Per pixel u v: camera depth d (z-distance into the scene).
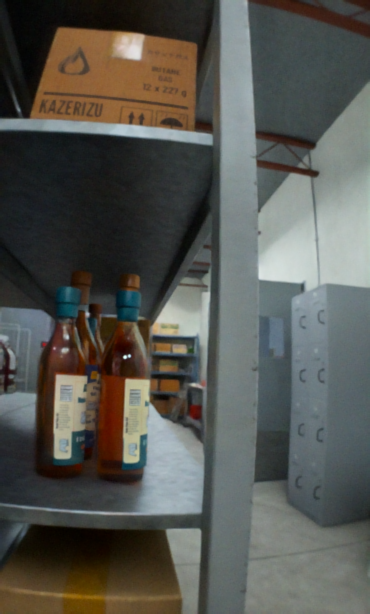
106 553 0.440
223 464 0.313
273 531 2.285
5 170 0.462
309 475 2.576
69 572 0.376
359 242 2.935
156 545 0.480
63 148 0.418
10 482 0.375
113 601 0.332
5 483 0.368
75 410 0.432
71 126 0.387
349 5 1.988
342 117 3.180
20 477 0.399
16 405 1.120
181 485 0.431
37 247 0.793
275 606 1.380
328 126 3.419
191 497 0.386
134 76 0.457
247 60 0.401
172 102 0.461
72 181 0.501
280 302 3.841
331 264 3.390
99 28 0.623
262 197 5.123
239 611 0.288
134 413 0.436
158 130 0.405
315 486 2.464
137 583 0.370
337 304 2.624
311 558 1.847
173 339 9.400
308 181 3.926
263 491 3.218
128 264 0.912
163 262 0.887
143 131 0.401
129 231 0.693
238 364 0.332
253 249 0.354
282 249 4.606
